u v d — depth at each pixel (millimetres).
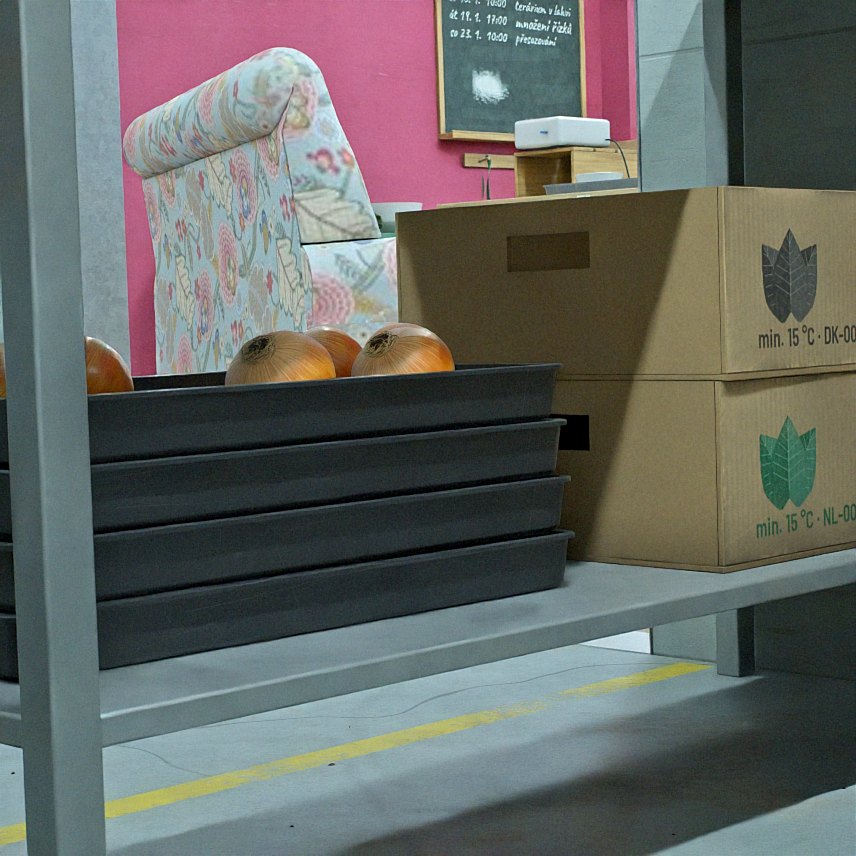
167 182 4673
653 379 1662
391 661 1287
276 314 3898
